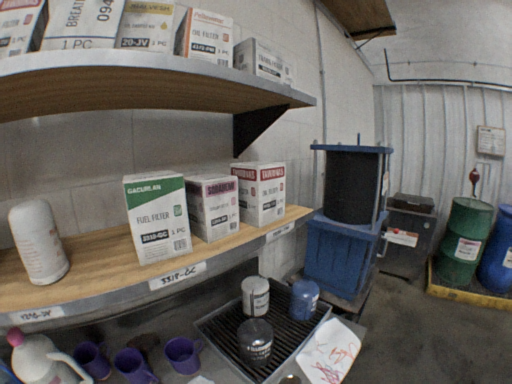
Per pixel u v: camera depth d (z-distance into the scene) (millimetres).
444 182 1669
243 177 464
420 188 1949
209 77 287
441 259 1380
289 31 858
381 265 1871
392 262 1765
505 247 709
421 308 1180
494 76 882
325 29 1149
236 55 391
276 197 485
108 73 192
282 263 1054
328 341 453
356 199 688
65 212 337
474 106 1194
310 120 1073
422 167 1902
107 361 278
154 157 514
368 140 2106
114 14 163
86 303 170
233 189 410
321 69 1126
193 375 340
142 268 271
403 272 1656
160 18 249
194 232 410
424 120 1771
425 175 1867
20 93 117
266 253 936
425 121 1755
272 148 868
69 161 337
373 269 913
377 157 647
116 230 405
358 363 872
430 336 834
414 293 1412
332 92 1262
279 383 321
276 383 329
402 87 1884
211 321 529
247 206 469
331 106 1263
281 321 538
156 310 514
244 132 650
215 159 667
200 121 604
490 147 1092
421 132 1843
